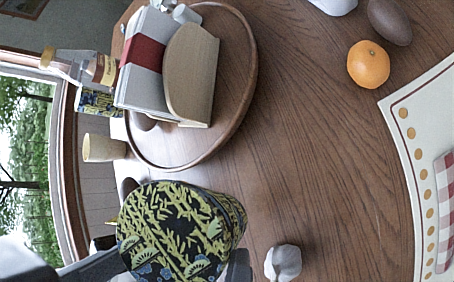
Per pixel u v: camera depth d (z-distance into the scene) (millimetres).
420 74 119
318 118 215
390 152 152
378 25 132
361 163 176
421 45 109
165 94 206
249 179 268
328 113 207
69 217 756
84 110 427
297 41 235
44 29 925
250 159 271
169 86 201
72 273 60
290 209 226
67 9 1162
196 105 241
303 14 228
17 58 723
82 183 920
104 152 429
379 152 162
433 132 106
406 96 135
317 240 196
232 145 291
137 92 187
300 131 229
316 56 218
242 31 249
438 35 79
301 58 232
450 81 78
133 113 303
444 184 82
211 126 269
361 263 149
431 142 108
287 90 244
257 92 272
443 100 92
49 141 933
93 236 828
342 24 190
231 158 290
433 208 93
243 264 82
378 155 162
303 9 227
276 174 245
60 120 1015
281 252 193
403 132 138
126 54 184
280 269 181
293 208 224
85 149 441
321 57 214
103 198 995
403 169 136
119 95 187
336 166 196
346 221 177
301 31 231
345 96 194
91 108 436
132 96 183
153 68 199
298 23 234
